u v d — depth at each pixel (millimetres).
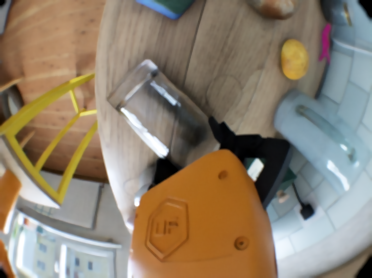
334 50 110
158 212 75
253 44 135
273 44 134
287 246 209
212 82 166
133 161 227
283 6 62
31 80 571
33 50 418
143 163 234
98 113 160
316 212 169
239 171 59
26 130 814
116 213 1222
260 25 116
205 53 140
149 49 127
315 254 106
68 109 892
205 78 161
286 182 193
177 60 141
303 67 125
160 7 84
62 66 656
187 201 65
